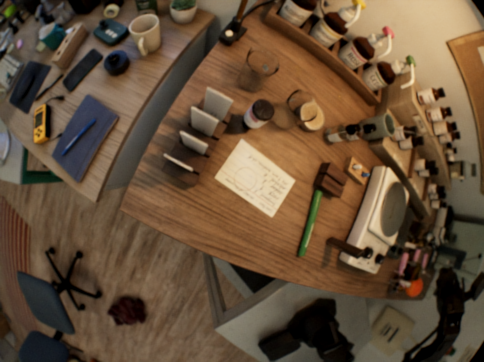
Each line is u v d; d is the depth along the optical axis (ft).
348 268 1.262
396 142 1.157
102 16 1.217
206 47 2.246
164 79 1.601
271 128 1.084
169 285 3.809
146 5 1.102
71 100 1.239
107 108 1.337
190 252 3.903
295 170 1.121
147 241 3.706
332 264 1.217
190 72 2.217
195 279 3.933
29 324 2.369
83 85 1.260
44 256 3.019
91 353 3.146
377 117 1.031
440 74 0.655
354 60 0.993
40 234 3.014
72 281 3.228
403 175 1.230
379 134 1.050
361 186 1.254
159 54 1.411
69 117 1.246
